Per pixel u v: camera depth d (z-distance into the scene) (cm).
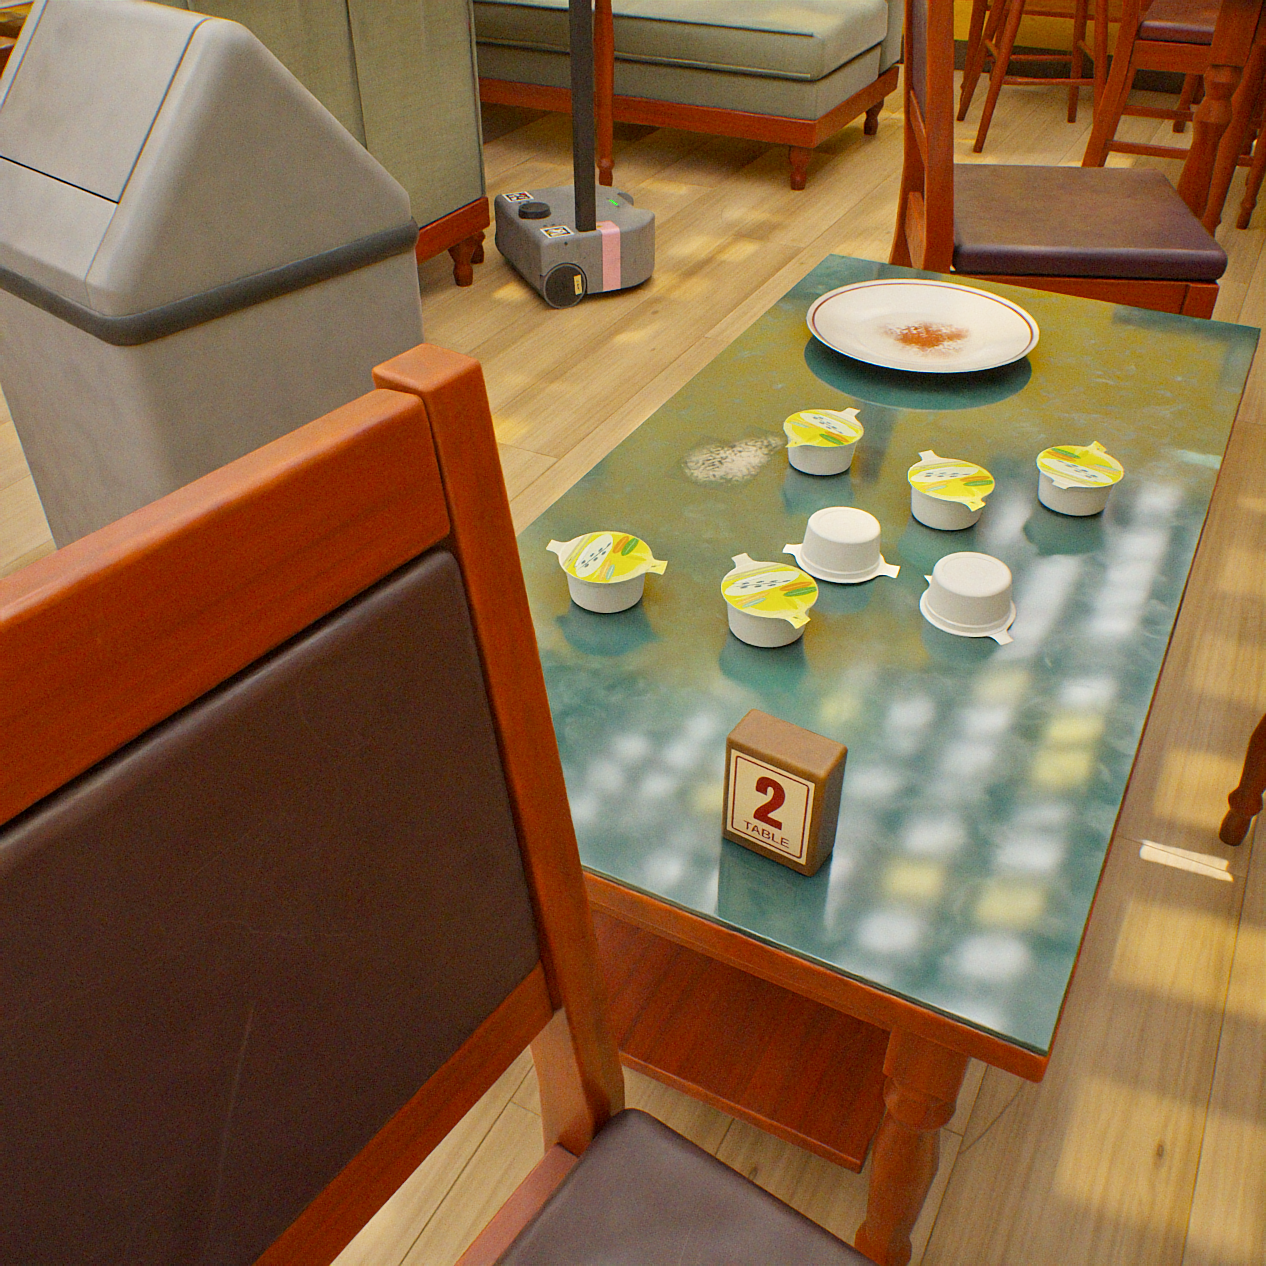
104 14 120.3
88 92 119.2
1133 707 93.3
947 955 74.9
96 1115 40.4
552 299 271.7
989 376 139.0
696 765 88.4
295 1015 46.9
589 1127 68.1
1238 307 273.6
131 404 119.8
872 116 379.0
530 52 352.2
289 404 131.9
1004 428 129.1
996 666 97.3
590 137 256.3
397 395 45.0
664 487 119.6
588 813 84.6
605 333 263.4
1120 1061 122.3
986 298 151.8
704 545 111.4
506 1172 113.3
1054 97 418.2
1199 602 184.4
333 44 221.6
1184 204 189.2
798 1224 62.9
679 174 351.6
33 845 36.2
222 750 40.9
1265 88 349.0
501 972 57.5
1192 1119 117.3
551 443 224.5
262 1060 46.0
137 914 39.7
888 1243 98.0
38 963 37.2
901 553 110.2
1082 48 369.1
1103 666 97.3
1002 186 196.3
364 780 46.8
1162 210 186.9
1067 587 105.9
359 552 44.2
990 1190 111.8
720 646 99.5
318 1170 50.3
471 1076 58.7
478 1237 66.9
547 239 264.0
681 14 327.2
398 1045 52.5
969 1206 110.6
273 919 44.7
